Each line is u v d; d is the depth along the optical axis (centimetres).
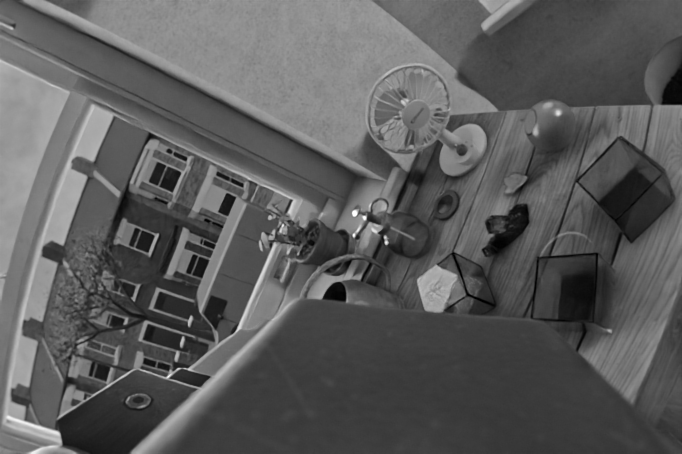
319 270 60.4
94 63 59.2
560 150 49.1
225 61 59.0
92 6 47.3
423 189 74.6
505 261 50.9
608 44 65.4
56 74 60.7
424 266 65.5
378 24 70.4
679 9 52.4
